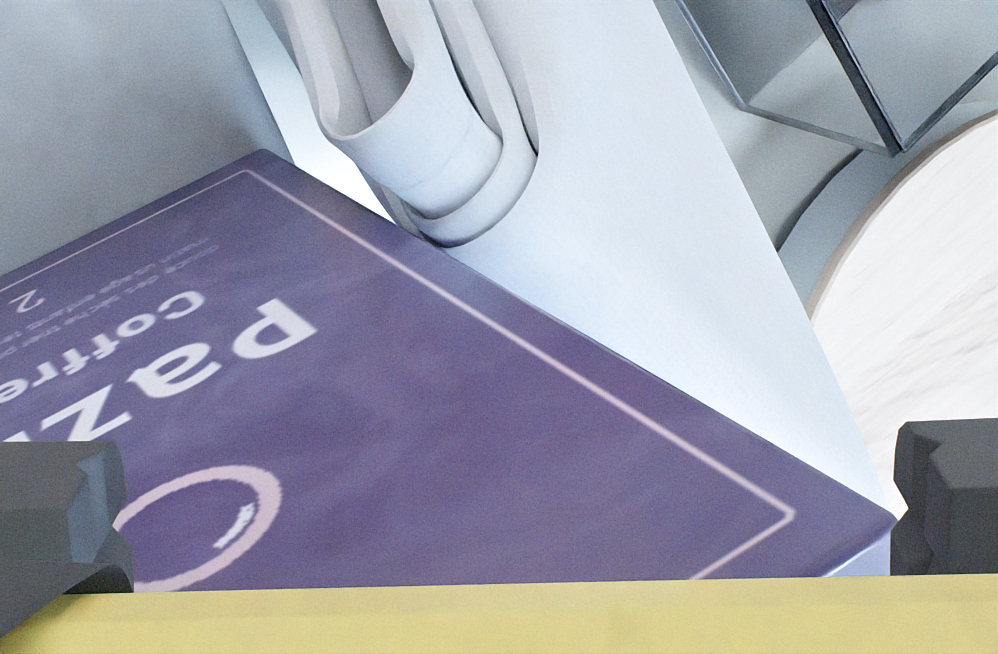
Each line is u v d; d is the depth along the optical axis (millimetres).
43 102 278
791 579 89
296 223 261
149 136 288
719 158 373
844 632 81
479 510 178
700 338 278
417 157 244
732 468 170
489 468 184
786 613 83
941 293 540
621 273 265
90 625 84
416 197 251
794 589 87
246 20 456
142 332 244
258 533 187
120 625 84
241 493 196
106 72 282
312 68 265
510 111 262
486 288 222
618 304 266
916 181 522
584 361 198
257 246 258
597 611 84
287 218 264
